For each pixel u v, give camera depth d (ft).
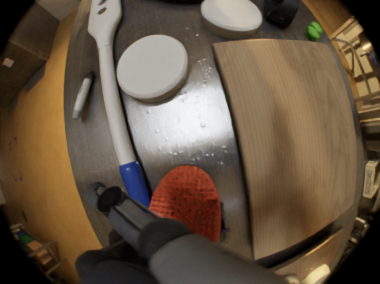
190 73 0.703
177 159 0.691
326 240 0.501
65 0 3.378
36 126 4.124
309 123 0.550
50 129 4.009
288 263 0.528
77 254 3.765
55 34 4.341
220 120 0.683
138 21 0.747
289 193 0.546
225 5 0.608
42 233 4.017
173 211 0.534
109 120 0.631
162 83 0.613
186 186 0.588
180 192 0.567
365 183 2.266
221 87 0.689
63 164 3.889
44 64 4.202
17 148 4.314
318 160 0.538
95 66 0.755
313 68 0.555
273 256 0.617
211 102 0.690
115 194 0.198
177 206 0.544
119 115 0.646
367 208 2.174
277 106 0.568
